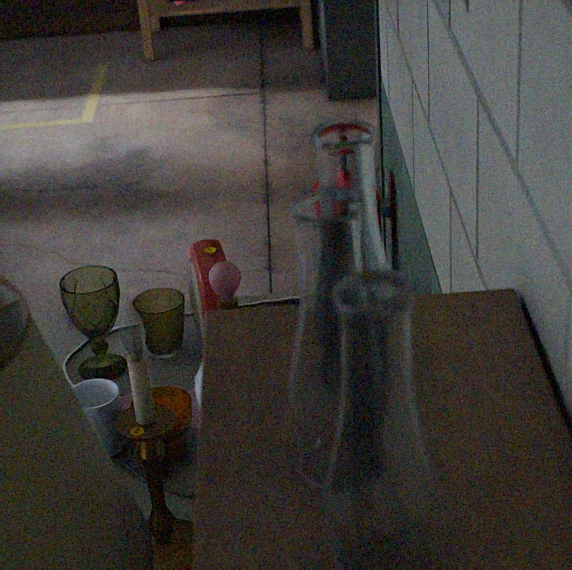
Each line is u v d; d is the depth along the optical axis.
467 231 1.436
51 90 5.575
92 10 6.229
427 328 1.081
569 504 0.865
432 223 1.785
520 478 0.893
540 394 0.982
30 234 4.304
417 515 0.865
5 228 4.360
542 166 0.993
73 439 0.888
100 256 4.122
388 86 2.357
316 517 0.871
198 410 1.898
